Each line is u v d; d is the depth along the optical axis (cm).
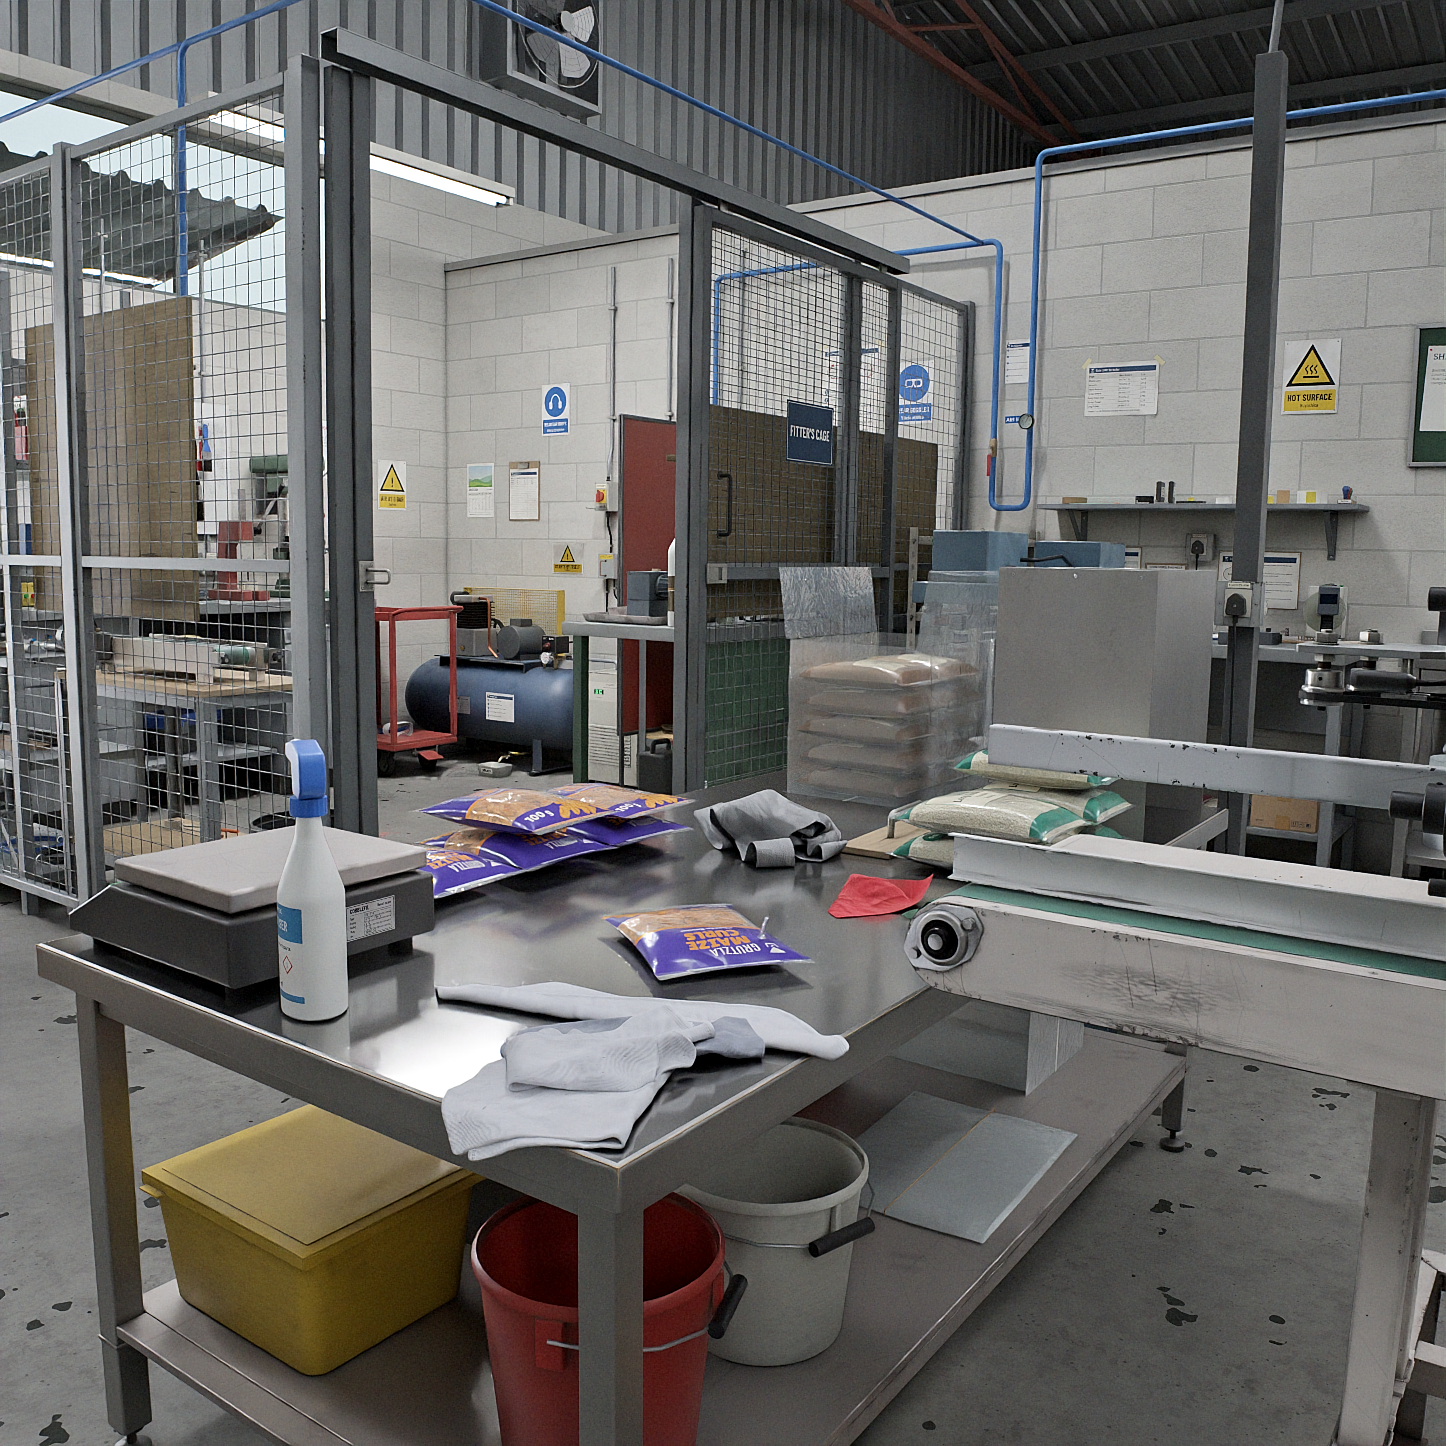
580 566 684.4
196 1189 153.4
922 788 248.0
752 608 420.9
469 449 724.5
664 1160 102.8
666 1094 111.6
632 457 583.3
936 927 130.1
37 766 393.3
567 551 688.7
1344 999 109.1
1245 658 300.7
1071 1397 174.6
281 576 626.1
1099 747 142.1
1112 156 503.2
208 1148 164.1
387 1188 154.9
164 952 138.0
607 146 340.5
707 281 383.2
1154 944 118.4
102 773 515.3
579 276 666.9
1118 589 209.5
